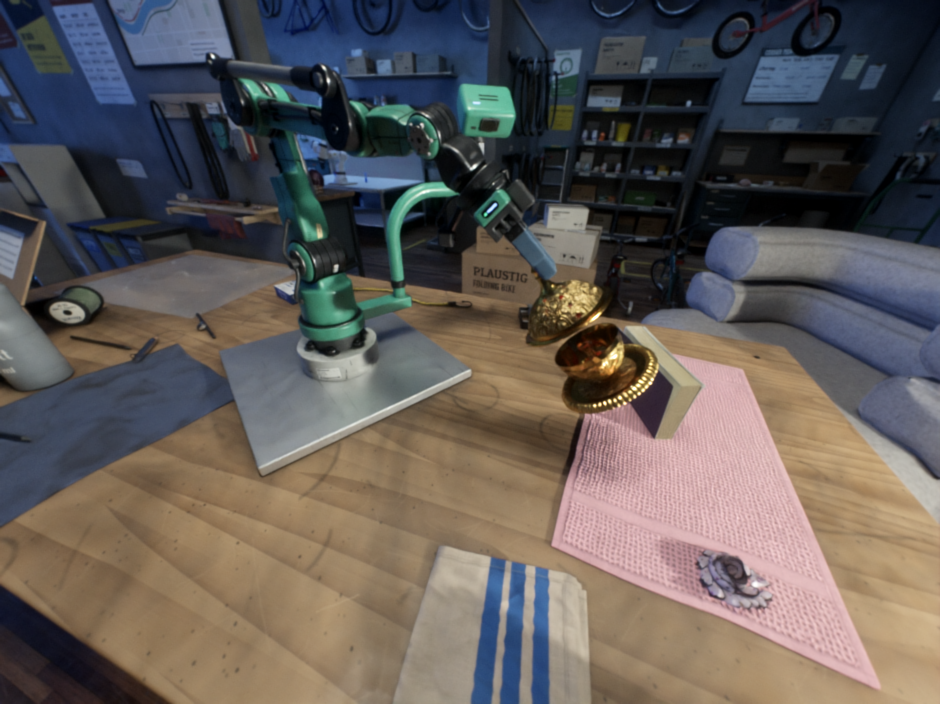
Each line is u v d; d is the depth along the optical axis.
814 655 0.297
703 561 0.356
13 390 0.569
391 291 0.982
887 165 3.651
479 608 0.318
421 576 0.344
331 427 0.493
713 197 4.208
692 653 0.298
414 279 3.505
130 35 2.045
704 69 3.859
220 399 0.563
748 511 0.415
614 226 4.959
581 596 0.331
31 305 0.784
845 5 3.532
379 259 4.060
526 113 3.884
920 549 0.384
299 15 5.300
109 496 0.409
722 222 4.311
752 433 0.531
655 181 4.874
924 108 3.356
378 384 0.583
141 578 0.335
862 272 1.299
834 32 2.644
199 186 2.513
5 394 0.560
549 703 0.265
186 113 2.196
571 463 0.473
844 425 0.557
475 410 0.561
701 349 0.758
